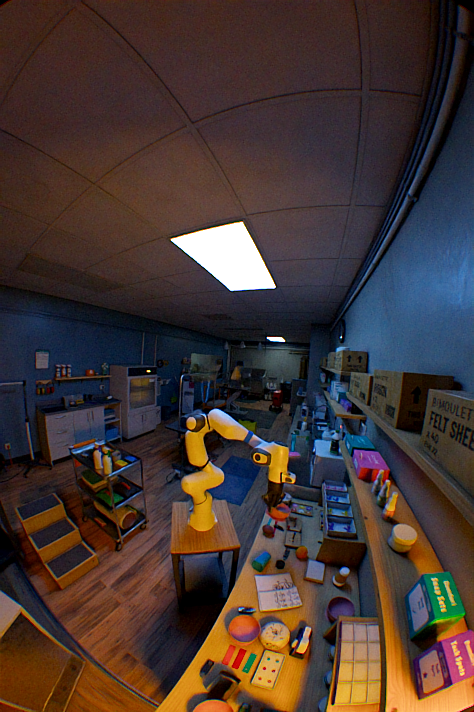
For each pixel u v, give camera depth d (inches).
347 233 39.46
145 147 20.28
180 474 101.13
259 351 357.22
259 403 314.34
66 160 18.47
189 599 32.36
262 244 51.22
